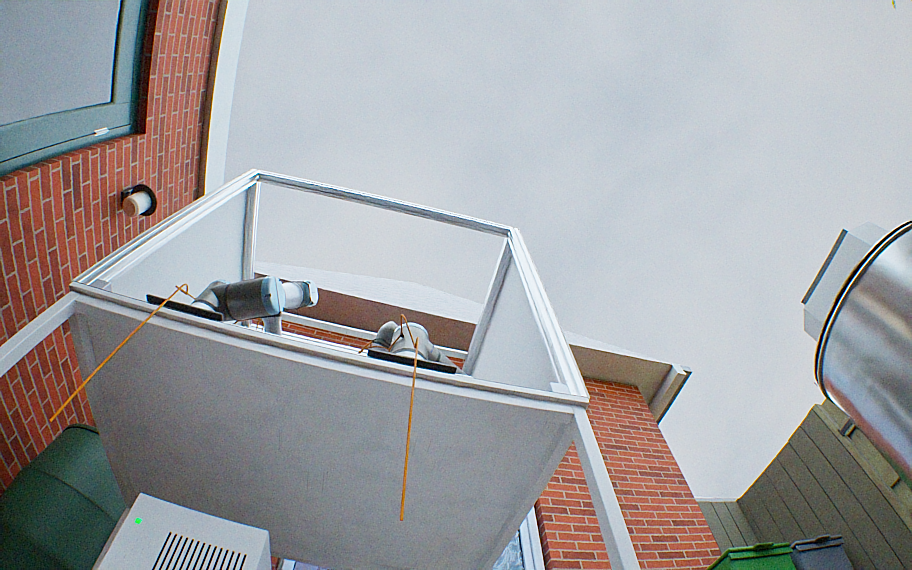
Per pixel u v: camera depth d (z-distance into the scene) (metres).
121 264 0.872
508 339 1.609
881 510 1.624
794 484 2.306
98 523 1.144
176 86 2.051
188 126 2.321
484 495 1.006
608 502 0.654
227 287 0.949
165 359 0.814
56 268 1.459
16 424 1.270
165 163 2.184
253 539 0.603
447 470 0.960
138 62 1.718
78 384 1.718
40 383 1.427
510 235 1.770
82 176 1.509
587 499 2.546
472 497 1.008
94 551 1.077
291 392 0.851
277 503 1.024
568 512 2.422
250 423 0.892
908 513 1.463
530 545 2.209
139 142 1.874
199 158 2.581
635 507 2.555
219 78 2.425
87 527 1.095
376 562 1.155
